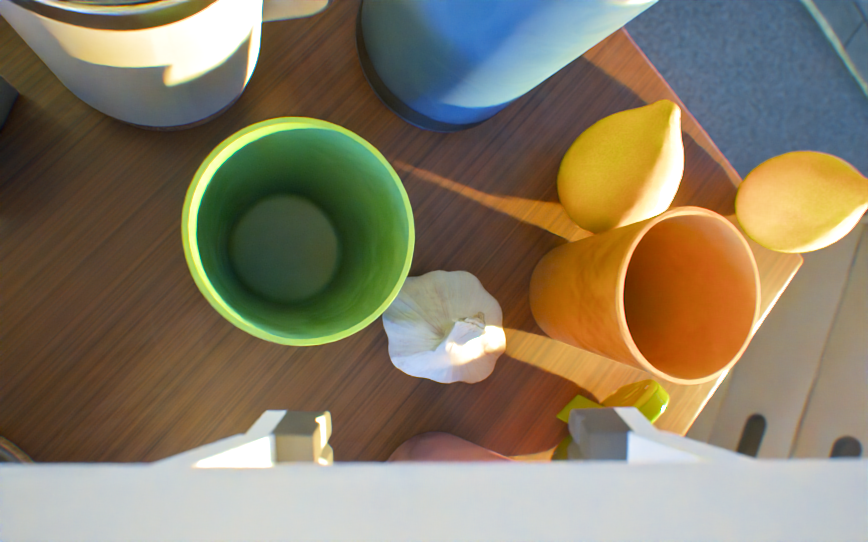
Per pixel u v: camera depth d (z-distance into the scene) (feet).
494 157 0.987
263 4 0.745
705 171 1.136
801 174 0.985
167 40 0.515
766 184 1.025
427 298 0.819
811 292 2.770
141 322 0.811
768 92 4.988
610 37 1.062
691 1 4.708
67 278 0.780
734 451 2.785
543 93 1.017
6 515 0.224
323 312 0.734
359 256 0.796
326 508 0.227
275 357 0.871
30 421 0.767
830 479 0.243
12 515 0.224
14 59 0.758
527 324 1.010
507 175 0.995
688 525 0.211
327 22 0.892
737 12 4.869
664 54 4.622
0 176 0.754
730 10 4.844
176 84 0.622
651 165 0.856
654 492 0.235
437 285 0.823
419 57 0.729
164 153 0.819
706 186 1.137
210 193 0.615
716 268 0.841
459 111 0.836
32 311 0.767
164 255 0.820
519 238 1.003
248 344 0.858
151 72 0.573
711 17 4.777
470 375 0.858
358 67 0.909
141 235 0.810
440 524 0.215
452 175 0.962
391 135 0.927
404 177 0.935
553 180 1.025
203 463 0.330
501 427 0.995
